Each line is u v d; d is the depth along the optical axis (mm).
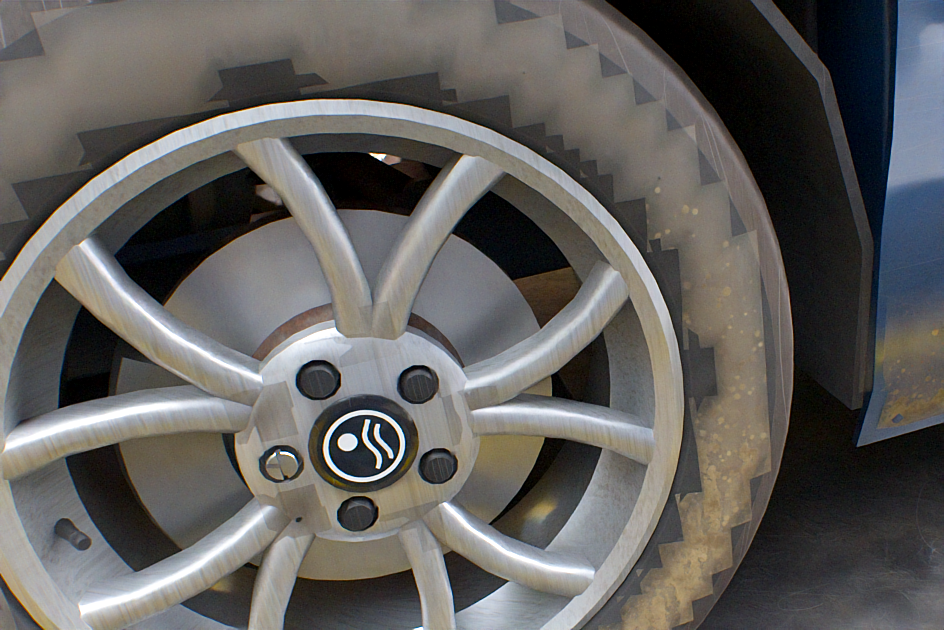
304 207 577
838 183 695
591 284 672
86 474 680
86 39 492
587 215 629
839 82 743
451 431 682
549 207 657
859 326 755
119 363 633
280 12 516
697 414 713
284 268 657
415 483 689
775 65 677
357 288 615
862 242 717
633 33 599
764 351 706
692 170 630
